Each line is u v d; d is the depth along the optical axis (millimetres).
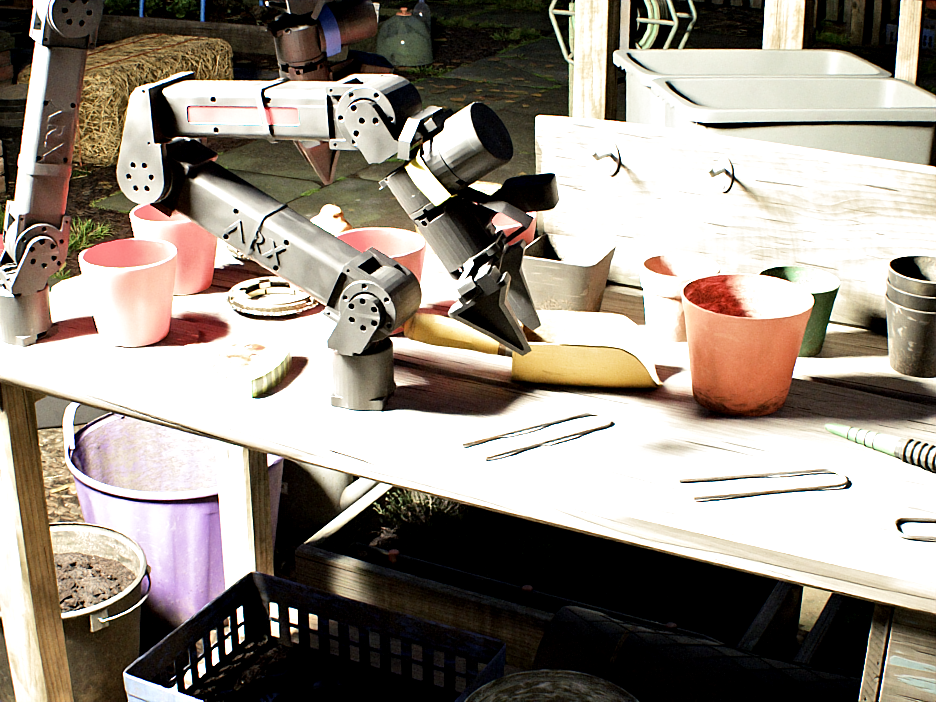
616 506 1274
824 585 1199
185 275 1745
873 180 1601
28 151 1554
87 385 1529
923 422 1434
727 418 1443
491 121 1340
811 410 1459
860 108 2493
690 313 1434
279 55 1673
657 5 3775
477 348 1515
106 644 2208
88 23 1512
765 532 1227
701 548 1244
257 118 1391
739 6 9298
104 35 8055
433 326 1512
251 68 7211
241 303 1689
